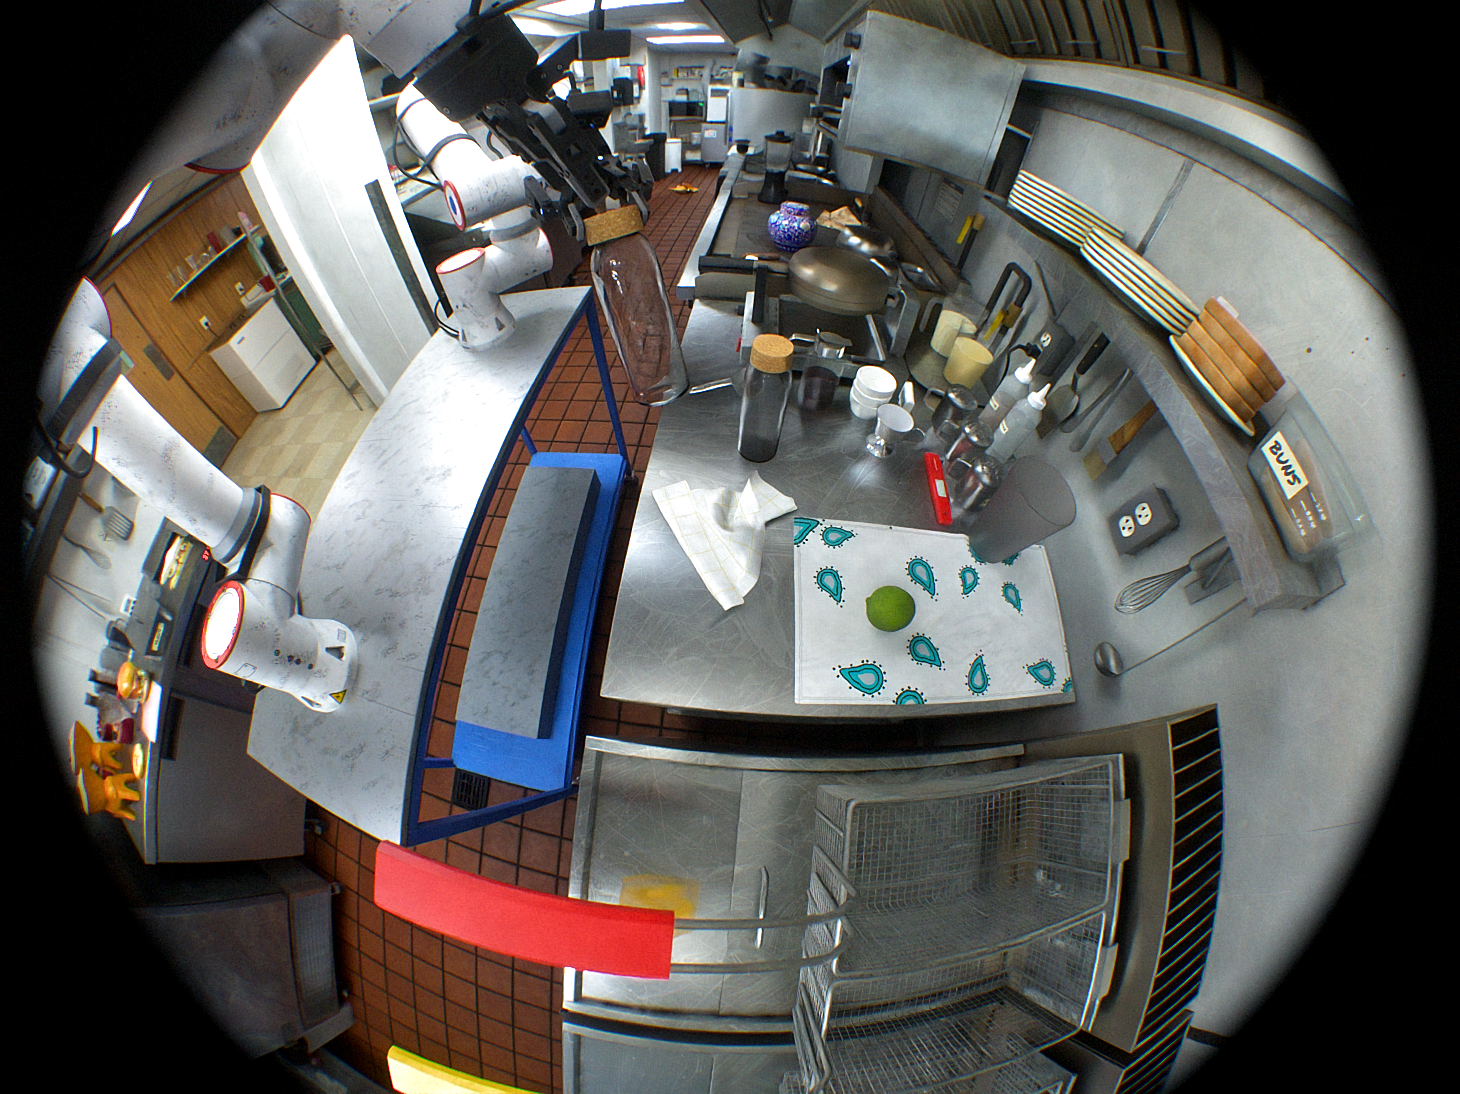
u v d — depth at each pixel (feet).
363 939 2.107
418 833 1.157
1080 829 0.857
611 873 1.179
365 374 5.193
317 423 6.298
